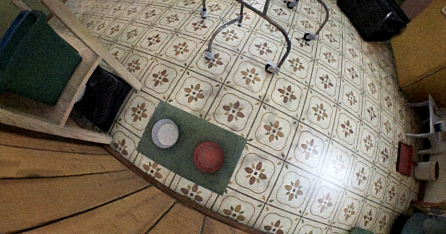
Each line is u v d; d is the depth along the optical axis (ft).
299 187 2.119
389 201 1.874
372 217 1.839
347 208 1.958
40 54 0.855
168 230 1.141
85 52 1.479
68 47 1.159
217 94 2.512
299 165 2.206
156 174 2.211
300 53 2.722
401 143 2.169
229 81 2.567
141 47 2.813
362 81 2.581
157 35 2.879
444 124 1.138
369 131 2.297
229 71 2.615
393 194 1.902
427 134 1.591
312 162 2.208
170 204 1.698
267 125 2.375
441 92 1.346
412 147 1.986
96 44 1.319
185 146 2.307
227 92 2.518
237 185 2.162
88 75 1.417
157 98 2.515
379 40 2.981
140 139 2.346
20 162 0.553
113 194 1.185
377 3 1.967
